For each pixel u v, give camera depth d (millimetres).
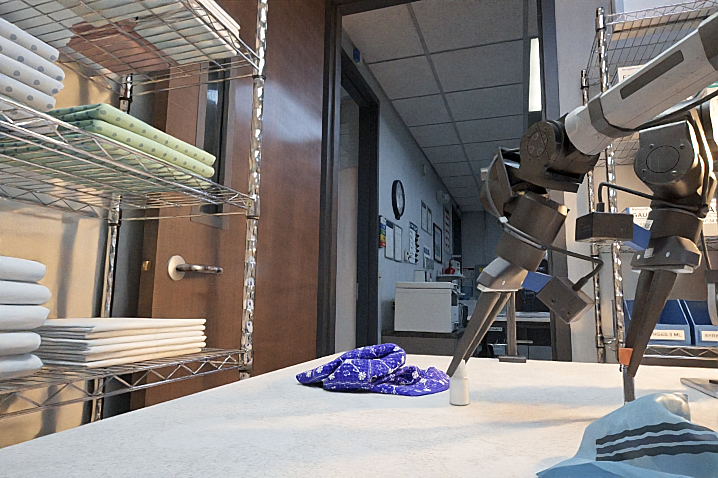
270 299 1637
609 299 1711
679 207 538
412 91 3619
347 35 2882
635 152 1750
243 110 1518
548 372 916
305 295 1896
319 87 2100
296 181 1856
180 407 571
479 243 8133
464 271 8151
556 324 1745
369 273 3307
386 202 3657
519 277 599
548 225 550
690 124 555
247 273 1006
